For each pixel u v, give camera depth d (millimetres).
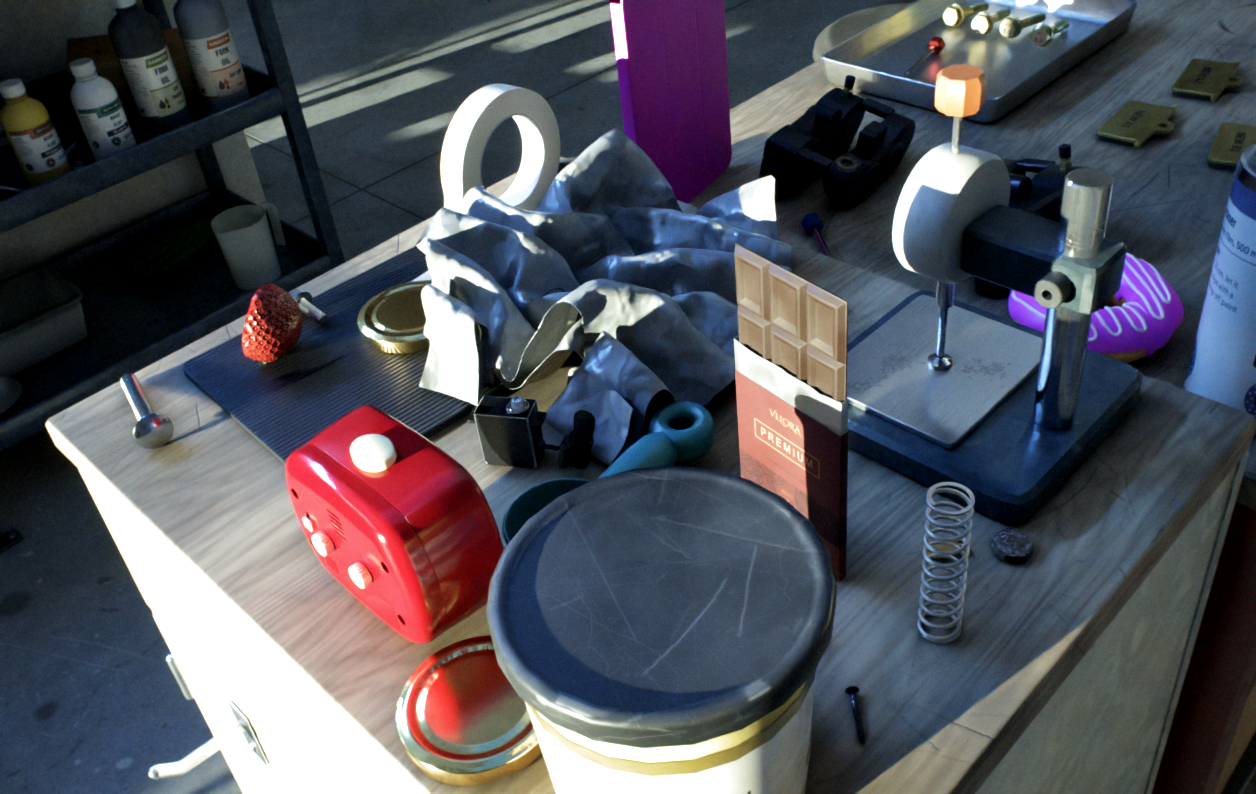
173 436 664
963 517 549
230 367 707
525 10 3747
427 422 643
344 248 2600
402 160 2937
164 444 657
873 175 912
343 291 765
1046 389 554
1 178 1870
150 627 1728
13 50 2101
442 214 696
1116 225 853
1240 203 601
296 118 2000
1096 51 1104
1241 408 651
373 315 719
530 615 385
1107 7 1142
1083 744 576
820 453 490
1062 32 1141
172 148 1862
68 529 1926
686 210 815
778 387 494
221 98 1944
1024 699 466
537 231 691
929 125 1015
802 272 735
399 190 2804
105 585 1810
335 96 3326
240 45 3759
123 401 698
